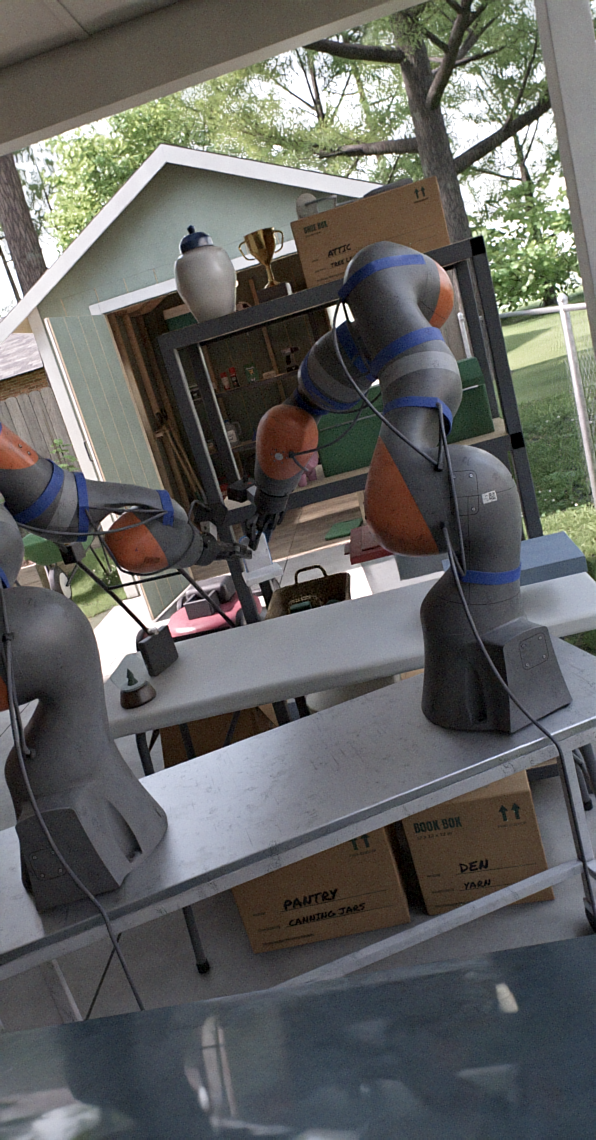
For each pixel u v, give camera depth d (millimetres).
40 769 1159
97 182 30279
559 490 5314
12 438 1395
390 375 1330
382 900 1960
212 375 8160
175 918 2254
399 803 1183
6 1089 728
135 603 5849
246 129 13436
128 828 1209
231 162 4926
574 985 676
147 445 5700
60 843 1127
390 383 1328
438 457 1223
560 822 2176
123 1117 637
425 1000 714
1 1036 871
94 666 1189
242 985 1937
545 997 666
